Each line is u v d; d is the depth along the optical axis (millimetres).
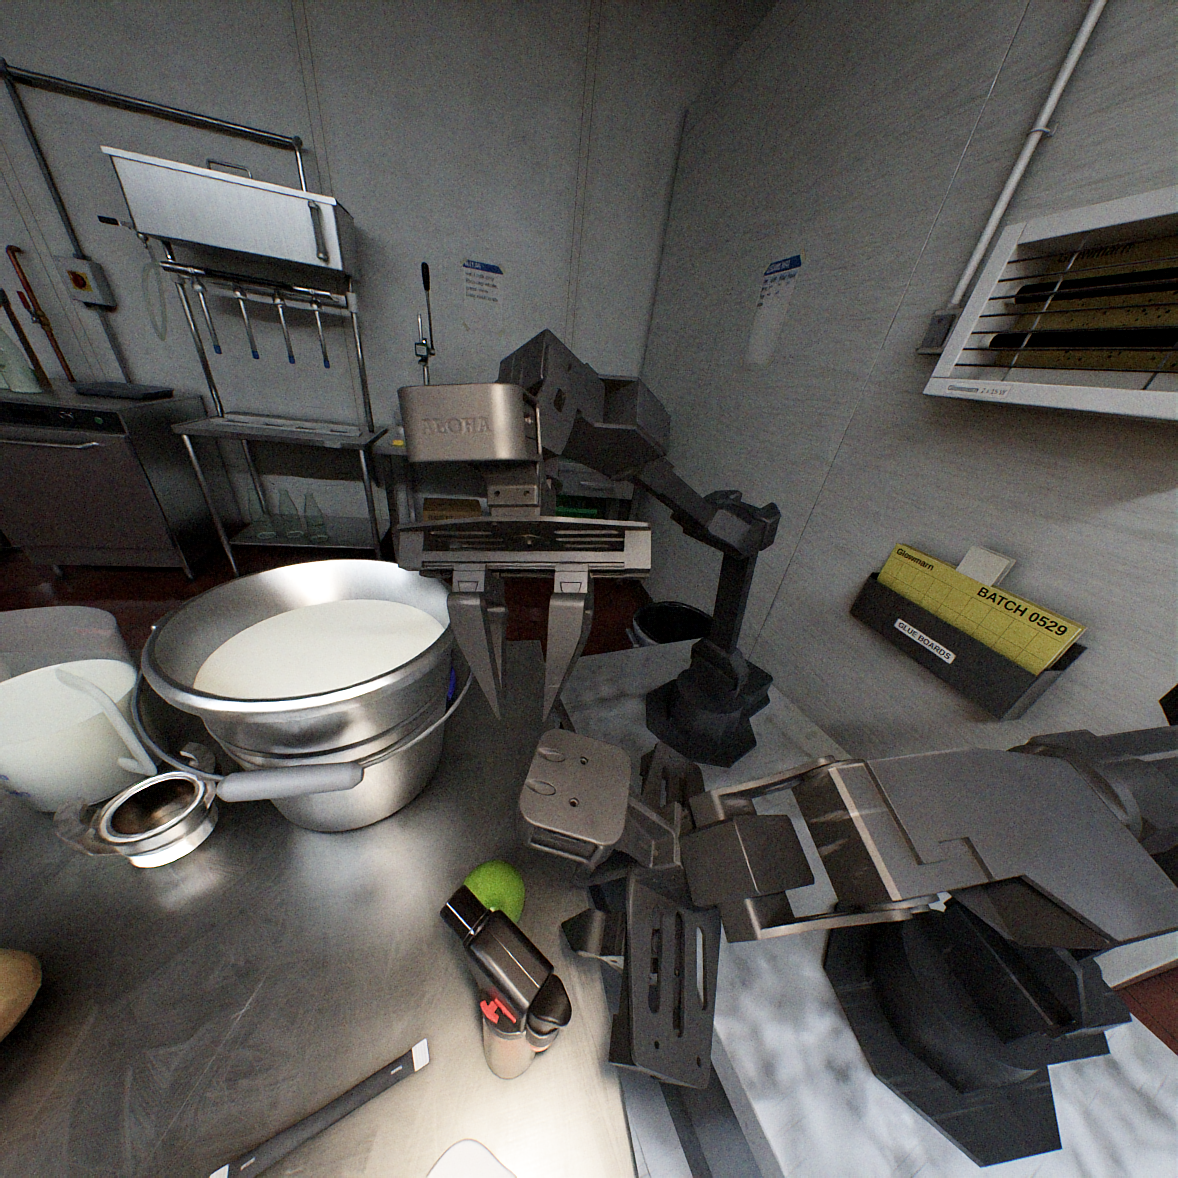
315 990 285
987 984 375
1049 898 146
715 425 1769
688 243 1993
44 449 1689
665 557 2278
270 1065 254
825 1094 377
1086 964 327
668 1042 168
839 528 1149
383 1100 248
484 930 214
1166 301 563
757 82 1480
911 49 946
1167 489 594
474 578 230
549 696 232
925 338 872
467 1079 260
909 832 143
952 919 405
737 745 720
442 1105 249
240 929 308
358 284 2094
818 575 1223
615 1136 248
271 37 1643
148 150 1726
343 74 1730
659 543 2356
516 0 1725
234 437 1874
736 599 580
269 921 314
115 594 1977
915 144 938
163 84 1647
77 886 316
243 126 1714
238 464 2402
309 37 1662
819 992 442
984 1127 367
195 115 1671
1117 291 575
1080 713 683
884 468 1017
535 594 2527
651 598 2474
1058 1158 363
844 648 1136
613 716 753
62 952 284
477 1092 256
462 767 451
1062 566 703
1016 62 759
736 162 1607
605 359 2524
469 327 2290
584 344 2456
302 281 2043
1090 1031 416
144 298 1956
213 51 1631
